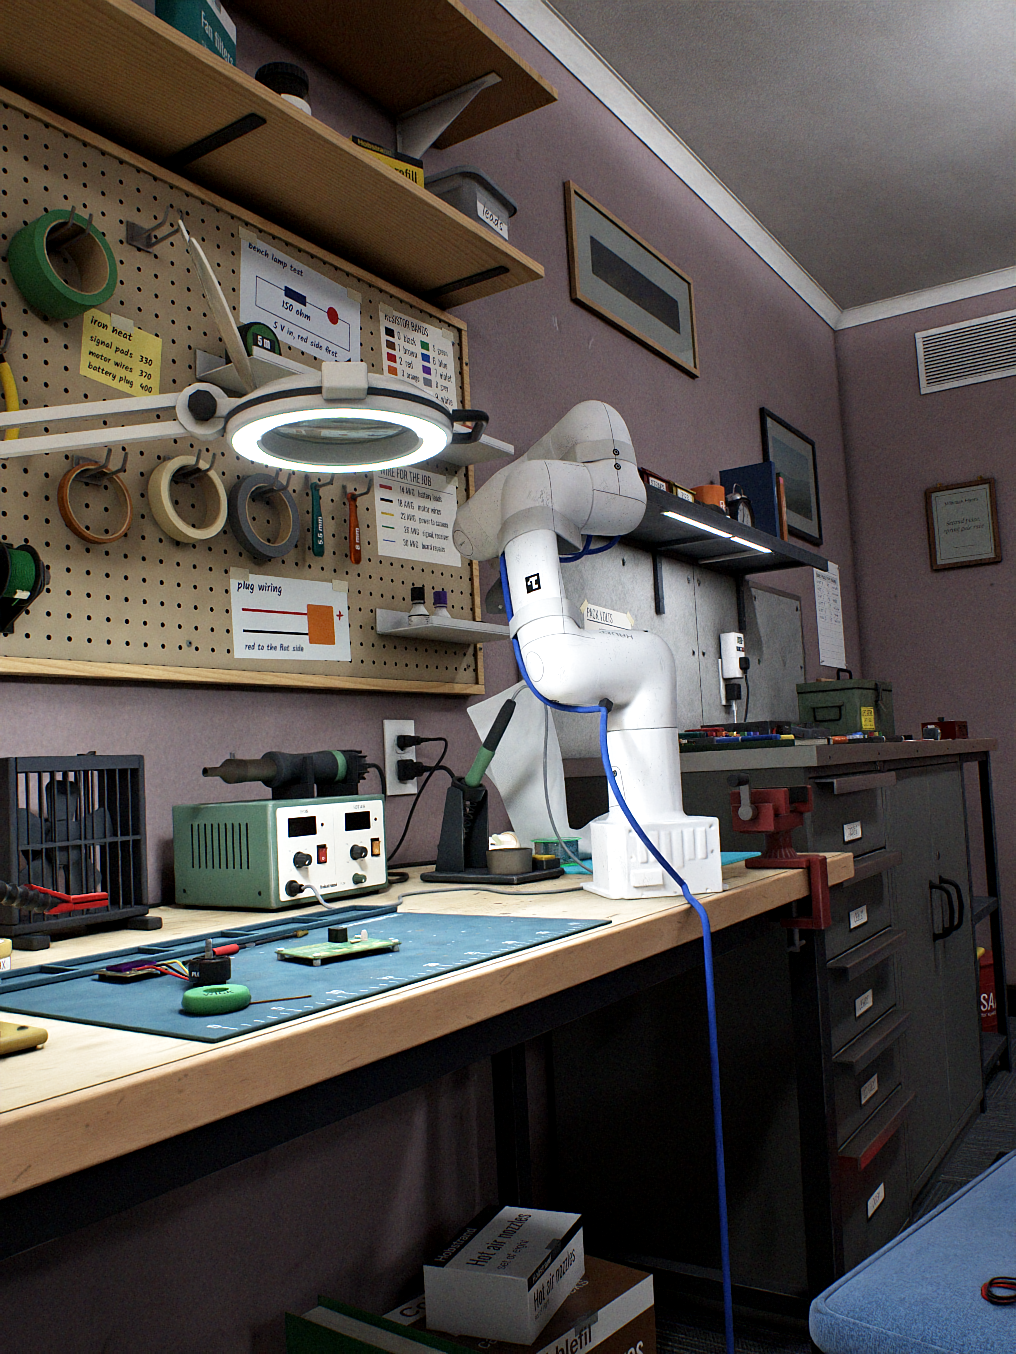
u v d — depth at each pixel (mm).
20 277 1151
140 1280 1219
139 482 1289
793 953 1447
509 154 2117
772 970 1708
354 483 1615
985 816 2992
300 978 753
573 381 2253
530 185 2175
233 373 1366
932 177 2967
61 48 1150
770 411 3212
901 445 3782
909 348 3776
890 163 2887
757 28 2314
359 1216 1523
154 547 1300
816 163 2875
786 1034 1692
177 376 1350
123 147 1299
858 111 2640
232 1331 1320
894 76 2501
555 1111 1964
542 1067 1941
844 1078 1741
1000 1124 2515
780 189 3004
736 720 2804
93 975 801
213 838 1202
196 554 1353
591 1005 949
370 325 1676
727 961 1750
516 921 982
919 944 2197
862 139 2766
